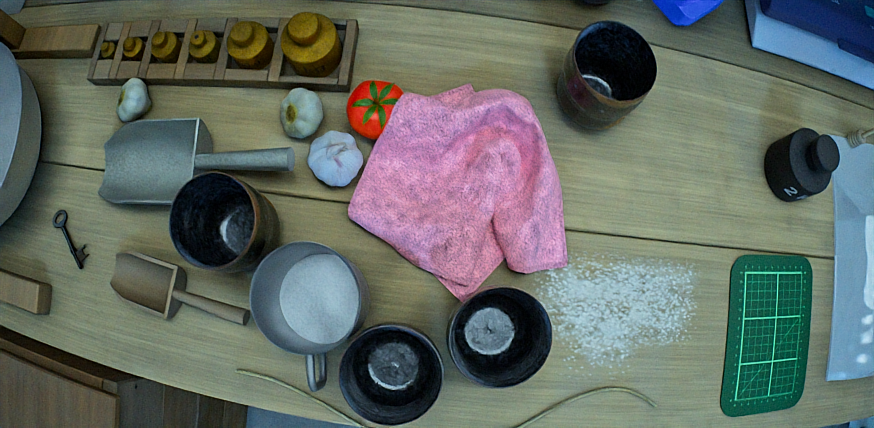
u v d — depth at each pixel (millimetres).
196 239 467
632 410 479
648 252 509
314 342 497
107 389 606
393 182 518
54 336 502
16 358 593
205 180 441
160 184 527
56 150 544
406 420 394
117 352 499
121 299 485
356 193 507
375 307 505
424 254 493
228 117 544
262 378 493
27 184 483
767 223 510
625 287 502
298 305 505
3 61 500
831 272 496
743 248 508
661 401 479
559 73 546
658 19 558
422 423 483
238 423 1143
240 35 495
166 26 544
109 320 505
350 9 565
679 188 520
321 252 503
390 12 563
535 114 538
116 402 587
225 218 514
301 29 479
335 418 485
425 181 521
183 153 532
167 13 572
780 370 475
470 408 485
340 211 523
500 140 496
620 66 504
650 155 528
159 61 545
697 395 478
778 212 512
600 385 485
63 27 543
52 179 537
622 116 473
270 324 445
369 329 405
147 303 492
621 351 490
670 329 493
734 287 496
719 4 529
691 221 513
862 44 485
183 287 504
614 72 520
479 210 487
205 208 481
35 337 501
